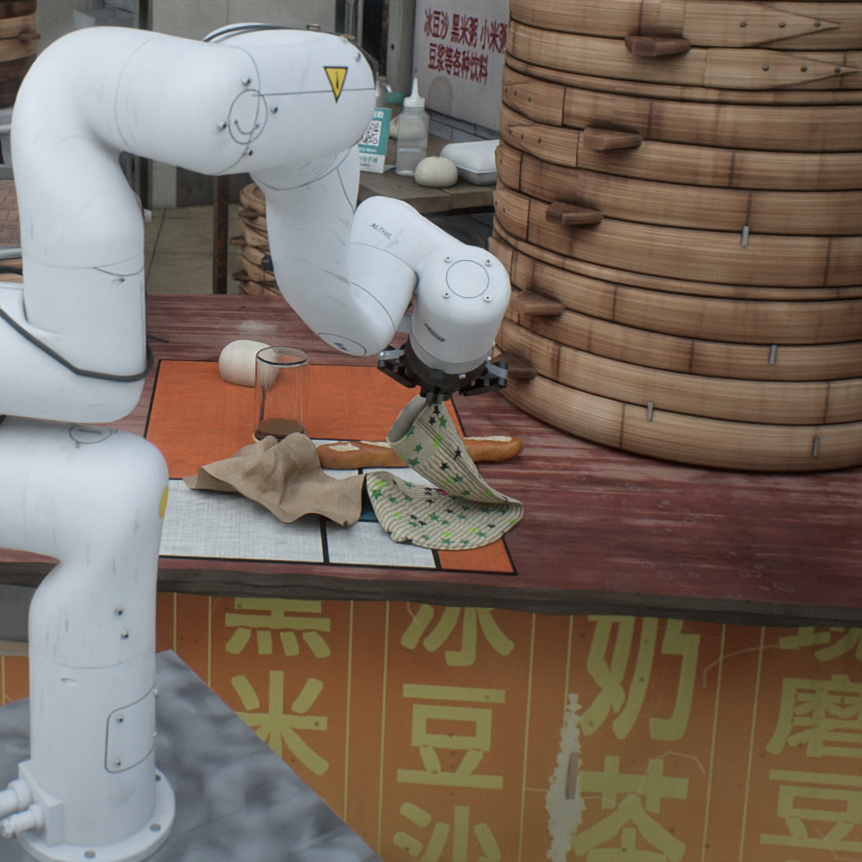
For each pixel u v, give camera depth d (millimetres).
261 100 864
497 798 1578
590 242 1589
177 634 1559
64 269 891
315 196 1049
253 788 1083
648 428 1588
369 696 1559
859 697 1510
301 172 1028
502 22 2870
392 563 1363
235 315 2104
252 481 1472
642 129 1520
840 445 1562
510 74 1706
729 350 1533
